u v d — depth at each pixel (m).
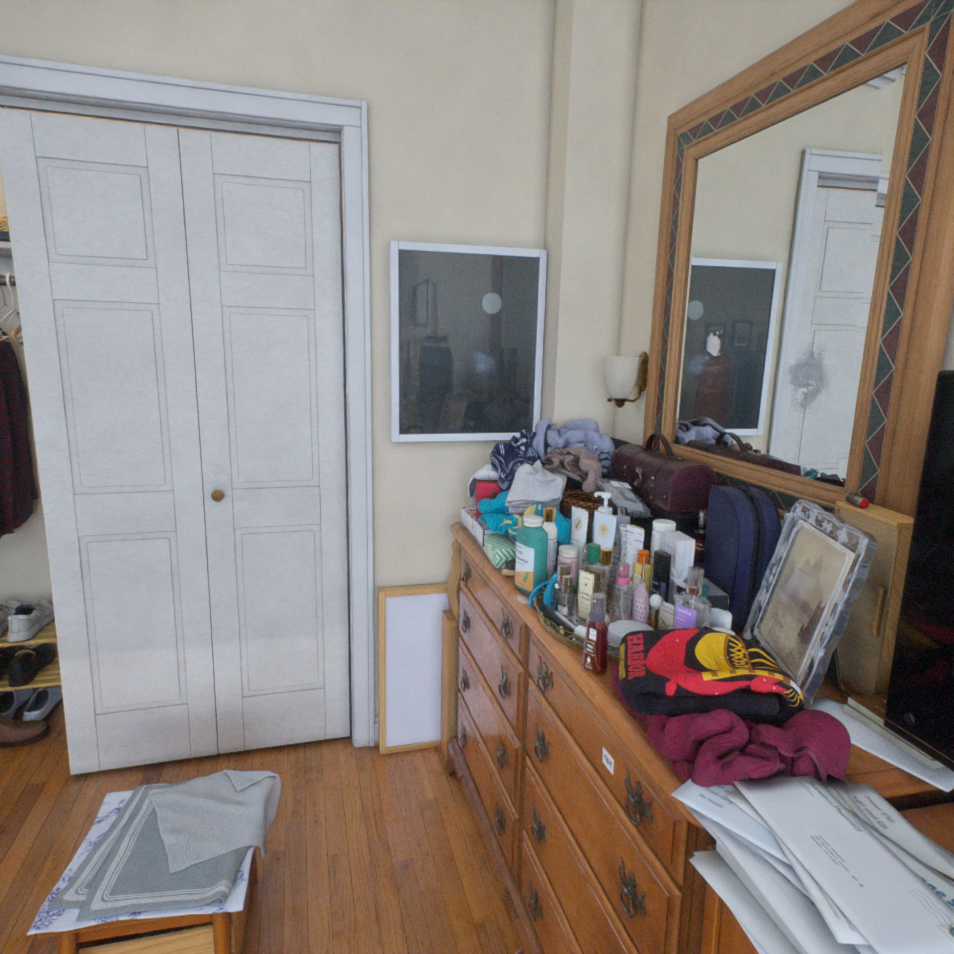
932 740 0.876
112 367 1.977
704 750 0.820
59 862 1.845
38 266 1.881
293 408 2.131
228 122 1.932
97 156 1.866
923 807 0.901
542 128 2.115
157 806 1.597
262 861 1.850
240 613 2.221
